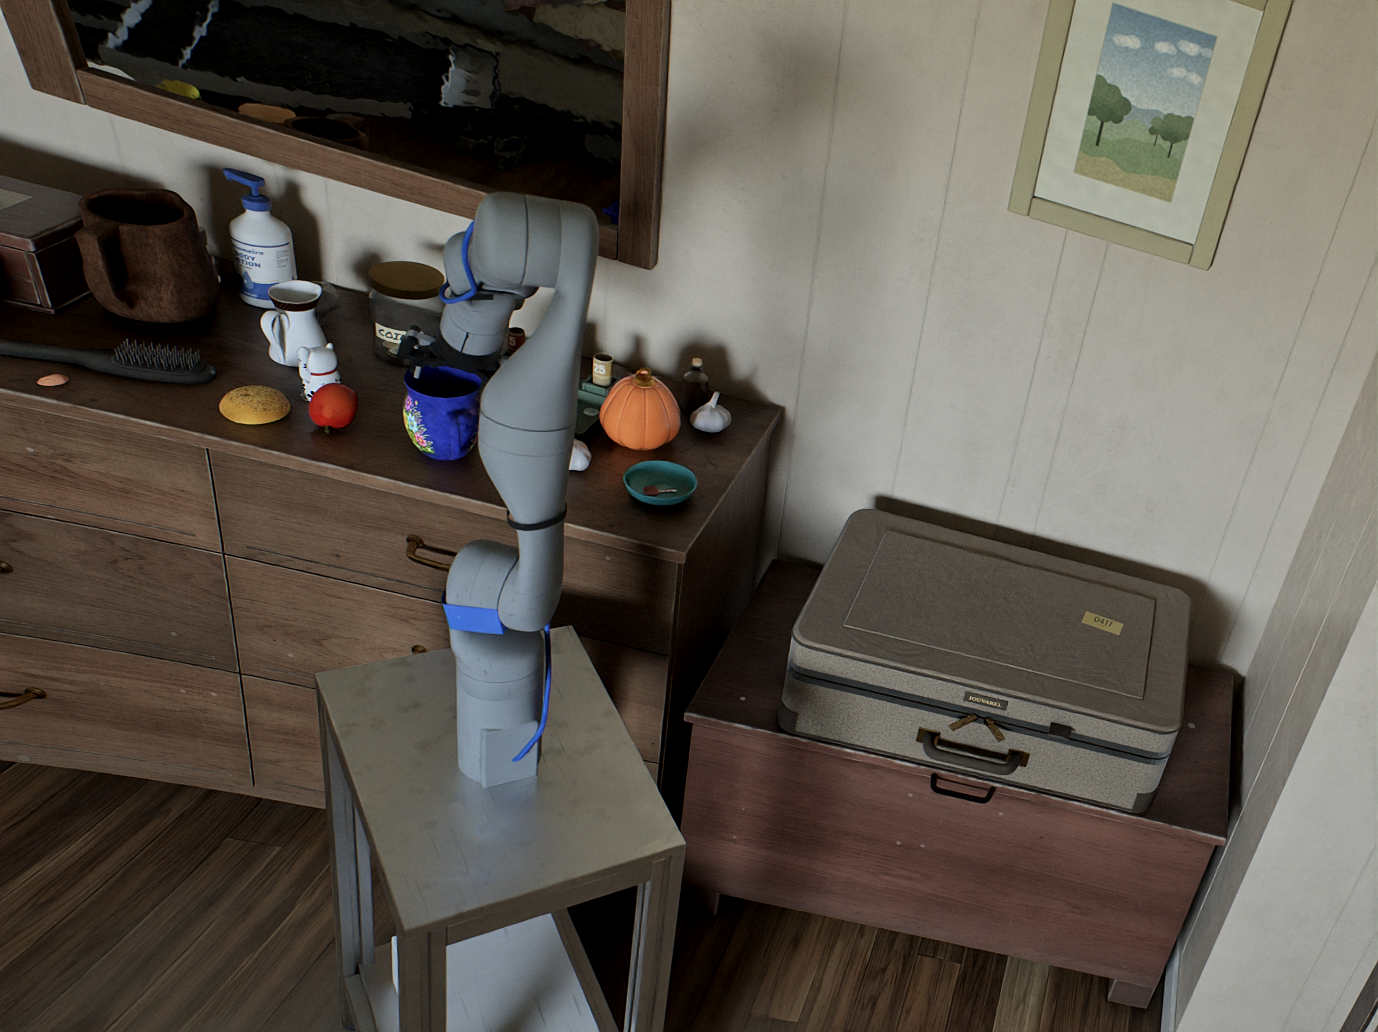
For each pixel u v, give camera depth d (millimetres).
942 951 2534
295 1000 2152
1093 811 2254
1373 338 2263
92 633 2134
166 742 2257
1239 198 2139
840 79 2067
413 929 1518
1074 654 2237
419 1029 1620
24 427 1934
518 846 1635
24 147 2204
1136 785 2223
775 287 2262
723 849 2355
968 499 2479
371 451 1980
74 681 2188
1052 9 1974
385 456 1979
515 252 1359
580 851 1652
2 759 2310
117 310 2029
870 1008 2399
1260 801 2243
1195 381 2322
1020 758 2189
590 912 2400
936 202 2166
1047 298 2249
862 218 2187
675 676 2186
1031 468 2436
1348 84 2036
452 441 1933
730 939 2433
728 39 2043
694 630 2227
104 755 2274
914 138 2111
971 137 2105
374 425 2028
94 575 2072
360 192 2206
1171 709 2198
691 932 2422
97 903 2211
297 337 2071
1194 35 1996
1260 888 2229
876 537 2347
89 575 2072
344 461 1947
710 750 2226
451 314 1723
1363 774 2077
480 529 1997
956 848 2333
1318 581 2246
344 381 2092
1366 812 2122
